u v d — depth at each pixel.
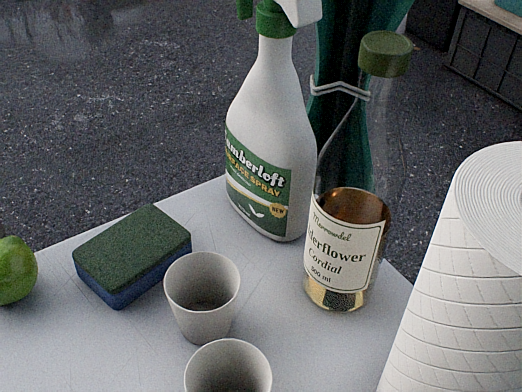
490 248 0.264
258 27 0.447
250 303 0.517
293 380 0.464
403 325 0.371
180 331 0.494
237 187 0.567
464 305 0.291
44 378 0.460
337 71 0.782
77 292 0.521
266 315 0.508
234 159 0.548
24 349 0.478
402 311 0.514
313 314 0.510
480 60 2.090
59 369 0.466
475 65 2.116
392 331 0.499
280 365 0.473
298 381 0.463
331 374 0.468
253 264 0.549
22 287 0.487
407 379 0.368
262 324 0.501
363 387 0.461
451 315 0.303
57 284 0.527
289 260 0.554
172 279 0.472
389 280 0.539
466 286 0.284
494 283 0.267
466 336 0.299
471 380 0.314
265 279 0.537
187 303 0.504
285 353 0.481
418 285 0.342
